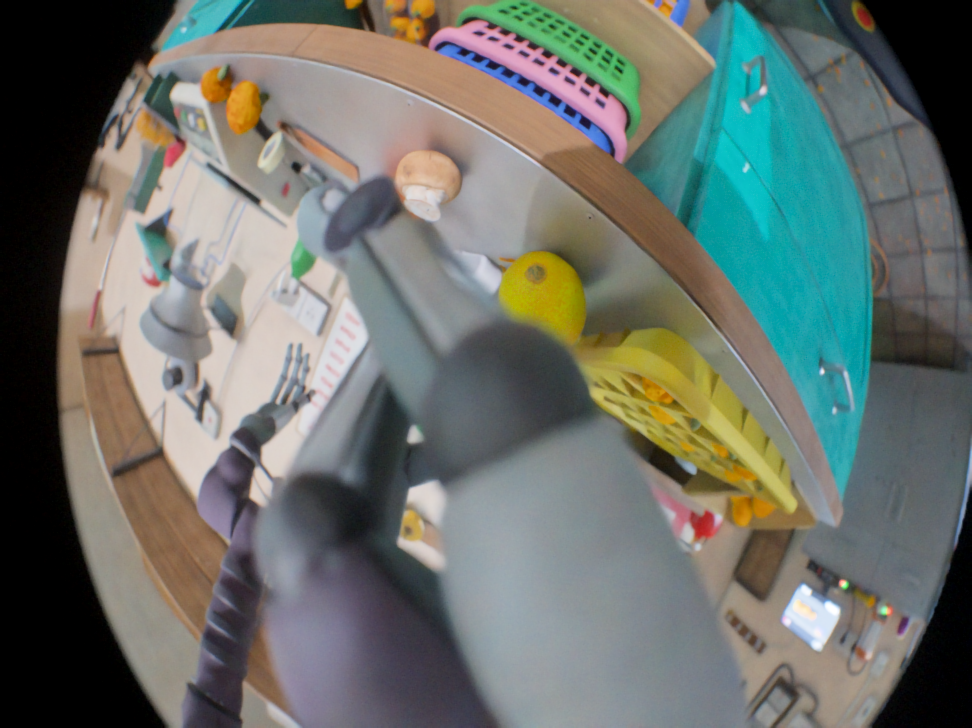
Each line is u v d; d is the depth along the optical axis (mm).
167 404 587
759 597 847
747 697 585
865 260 278
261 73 117
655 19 183
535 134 134
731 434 190
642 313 221
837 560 451
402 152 197
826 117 261
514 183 167
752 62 163
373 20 315
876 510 350
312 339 739
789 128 203
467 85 126
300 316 696
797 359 197
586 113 237
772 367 173
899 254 237
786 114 203
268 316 703
